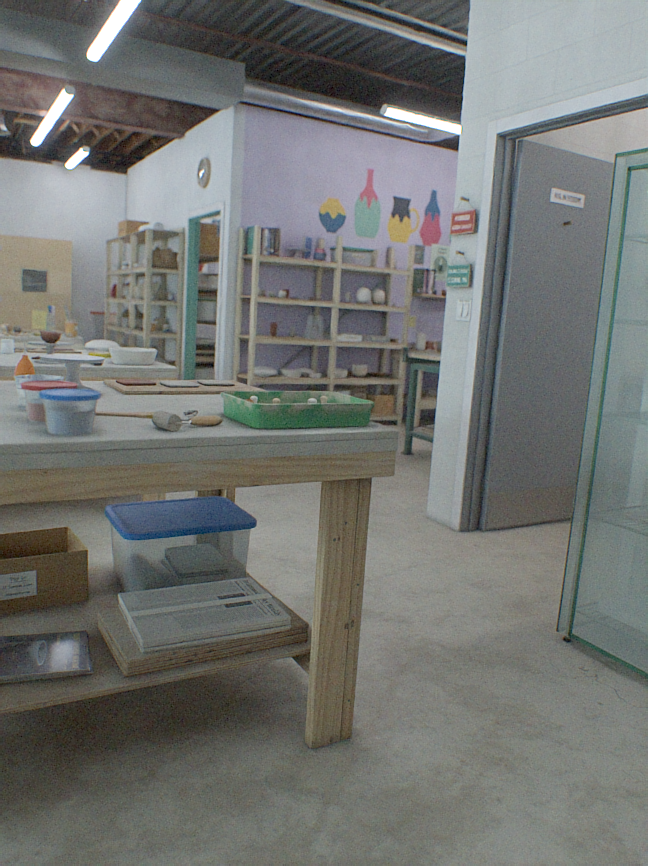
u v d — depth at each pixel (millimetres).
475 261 3597
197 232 7612
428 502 4007
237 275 6665
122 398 1944
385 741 1847
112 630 1762
